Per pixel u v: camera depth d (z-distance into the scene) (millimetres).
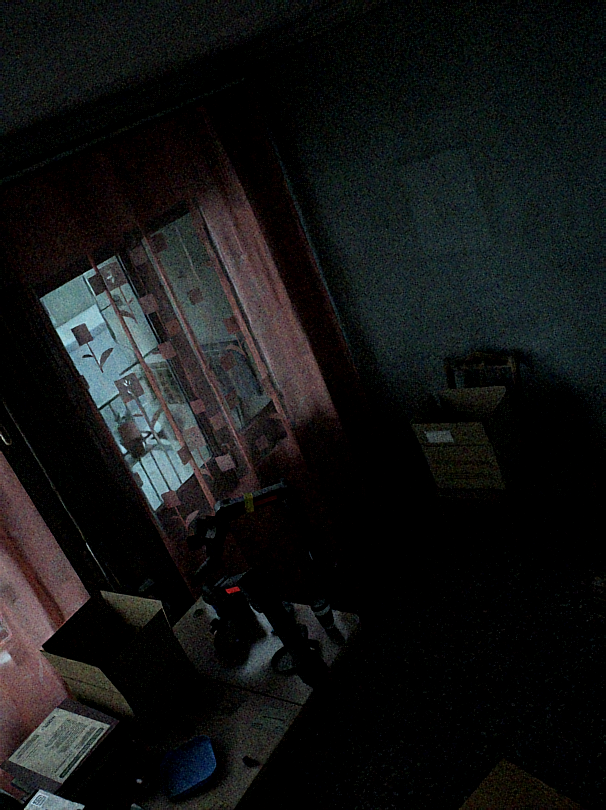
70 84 1854
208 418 3575
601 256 3142
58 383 2973
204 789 2228
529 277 3366
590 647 3096
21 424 2847
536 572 3596
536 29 2833
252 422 3819
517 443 3559
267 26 2863
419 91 3202
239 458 3730
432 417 3699
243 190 3648
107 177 2924
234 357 3485
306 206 3832
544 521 3899
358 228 3729
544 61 2875
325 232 3851
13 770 2391
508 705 3003
